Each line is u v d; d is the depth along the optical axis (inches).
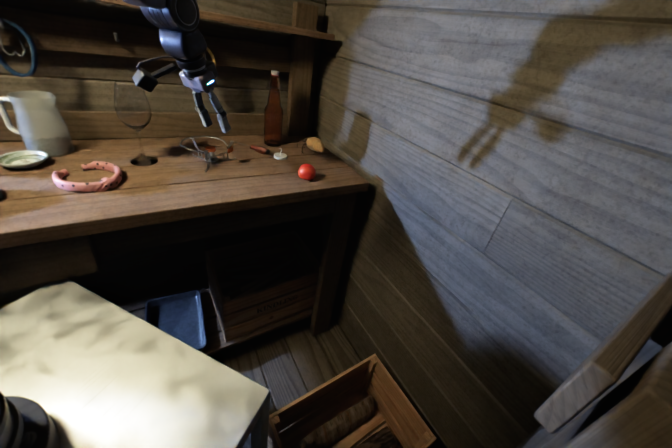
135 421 18.45
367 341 50.08
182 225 29.93
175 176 32.67
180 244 53.48
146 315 46.83
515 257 25.91
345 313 55.46
